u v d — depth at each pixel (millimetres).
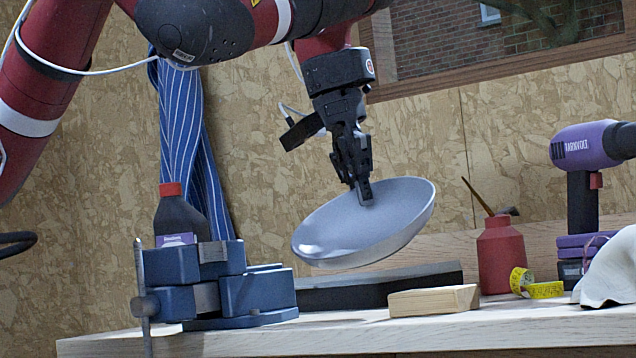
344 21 1946
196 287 1857
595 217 1864
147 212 2893
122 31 2928
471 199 2296
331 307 2058
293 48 1993
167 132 2662
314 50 1955
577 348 1469
